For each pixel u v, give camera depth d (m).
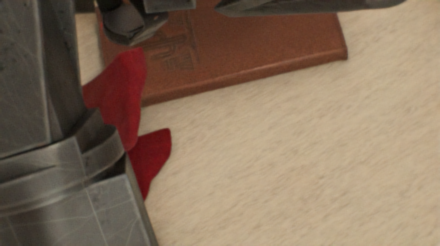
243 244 0.680
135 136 0.706
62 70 0.250
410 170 0.691
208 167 0.712
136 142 0.725
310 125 0.717
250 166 0.708
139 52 0.731
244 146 0.716
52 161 0.231
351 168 0.697
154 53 0.742
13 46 0.225
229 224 0.689
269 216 0.688
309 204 0.688
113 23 0.433
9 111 0.229
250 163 0.709
